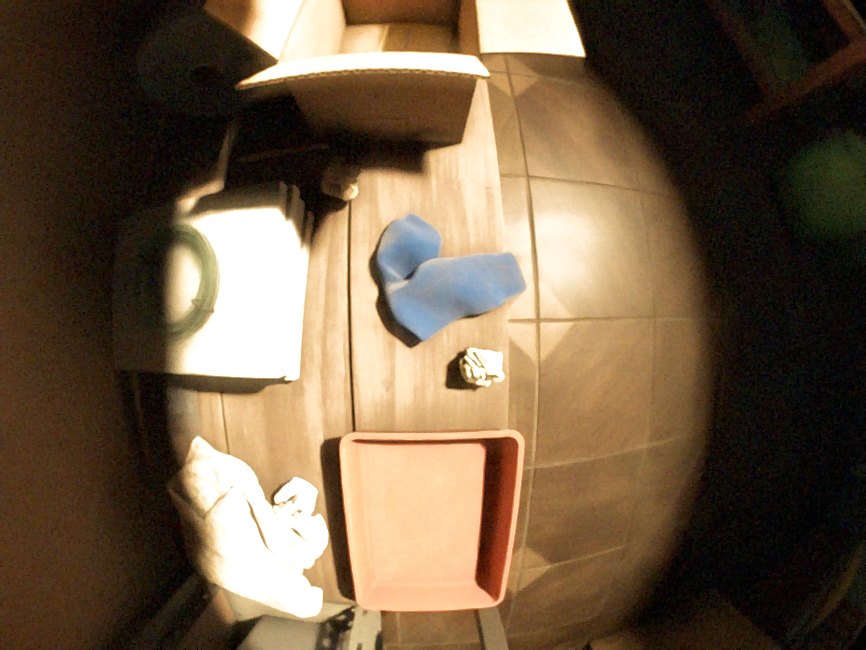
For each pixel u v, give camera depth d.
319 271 0.360
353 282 0.360
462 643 0.560
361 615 0.404
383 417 0.360
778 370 0.560
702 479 0.560
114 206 0.313
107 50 0.186
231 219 0.281
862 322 0.560
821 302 0.560
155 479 0.380
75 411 0.243
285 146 0.360
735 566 0.560
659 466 0.560
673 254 0.560
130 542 0.276
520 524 0.560
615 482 0.560
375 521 0.357
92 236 0.278
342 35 0.350
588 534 0.560
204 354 0.281
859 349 0.560
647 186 0.560
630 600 0.560
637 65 0.560
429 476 0.357
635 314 0.560
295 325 0.341
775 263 0.560
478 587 0.347
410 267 0.350
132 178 0.340
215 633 0.369
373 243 0.360
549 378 0.560
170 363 0.281
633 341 0.560
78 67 0.152
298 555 0.343
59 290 0.227
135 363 0.281
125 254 0.281
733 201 0.560
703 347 0.560
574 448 0.560
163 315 0.281
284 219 0.297
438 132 0.336
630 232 0.560
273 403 0.360
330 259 0.360
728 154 0.560
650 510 0.560
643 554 0.560
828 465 0.560
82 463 0.236
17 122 0.095
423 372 0.360
